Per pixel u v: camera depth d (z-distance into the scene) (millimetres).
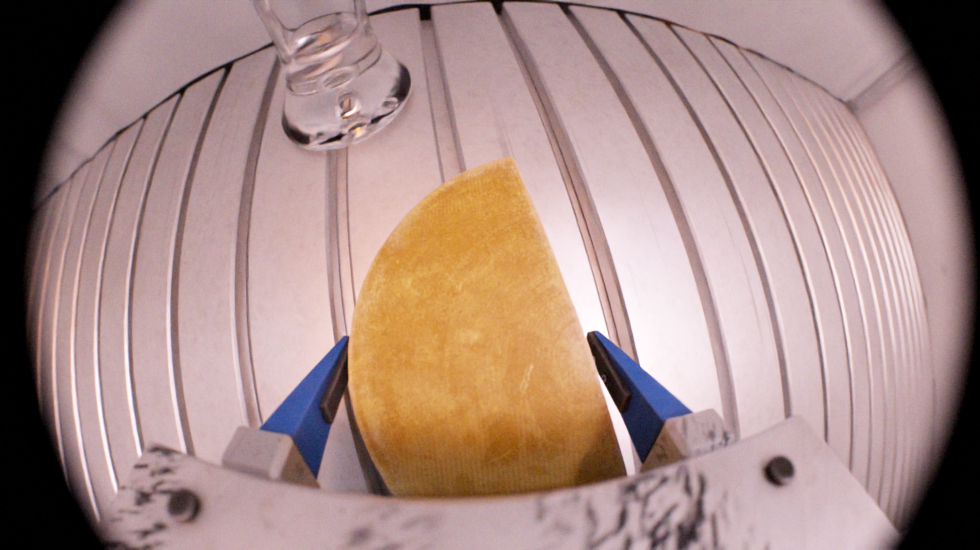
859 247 164
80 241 92
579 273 124
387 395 80
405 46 147
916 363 154
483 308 88
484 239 93
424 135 132
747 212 145
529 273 91
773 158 163
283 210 117
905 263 188
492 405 81
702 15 177
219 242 110
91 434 67
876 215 188
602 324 120
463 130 134
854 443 119
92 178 103
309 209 119
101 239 97
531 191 130
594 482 78
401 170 127
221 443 90
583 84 151
